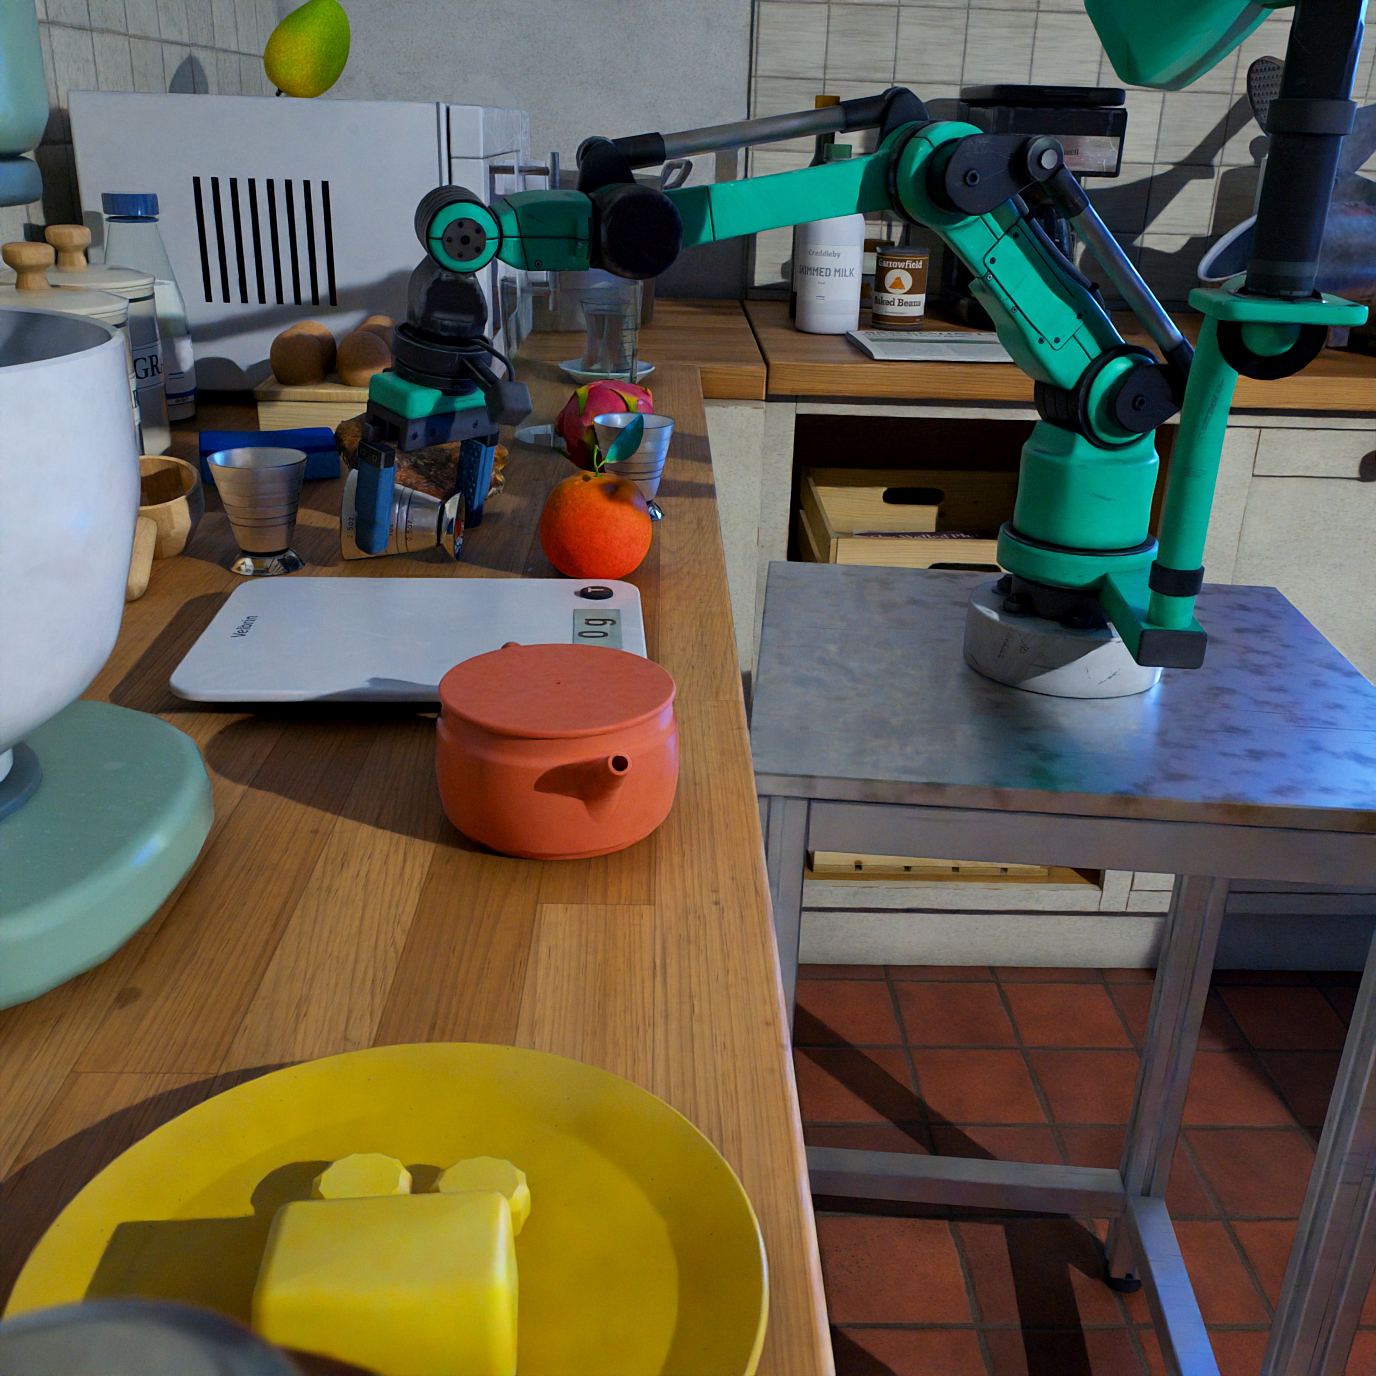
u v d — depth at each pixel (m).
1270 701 0.981
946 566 2.002
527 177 1.588
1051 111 1.837
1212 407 0.795
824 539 1.882
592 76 2.086
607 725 0.507
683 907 0.498
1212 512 1.774
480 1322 0.289
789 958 0.897
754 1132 0.388
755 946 0.476
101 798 0.483
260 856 0.522
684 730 0.642
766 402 1.705
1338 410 1.726
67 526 0.412
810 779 0.846
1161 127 2.125
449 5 2.045
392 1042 0.420
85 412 0.414
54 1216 0.350
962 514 2.227
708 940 0.478
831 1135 1.734
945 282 2.115
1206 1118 1.787
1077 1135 1.749
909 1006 1.994
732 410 1.590
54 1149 0.373
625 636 0.704
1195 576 0.837
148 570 0.793
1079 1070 1.870
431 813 0.558
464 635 0.698
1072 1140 1.740
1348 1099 0.935
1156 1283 1.346
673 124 2.115
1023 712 0.948
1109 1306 1.495
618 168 0.824
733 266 2.199
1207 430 0.803
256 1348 0.079
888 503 2.338
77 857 0.444
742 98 2.103
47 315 0.497
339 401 1.120
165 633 0.738
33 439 0.394
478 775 0.514
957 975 2.071
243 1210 0.346
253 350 1.283
